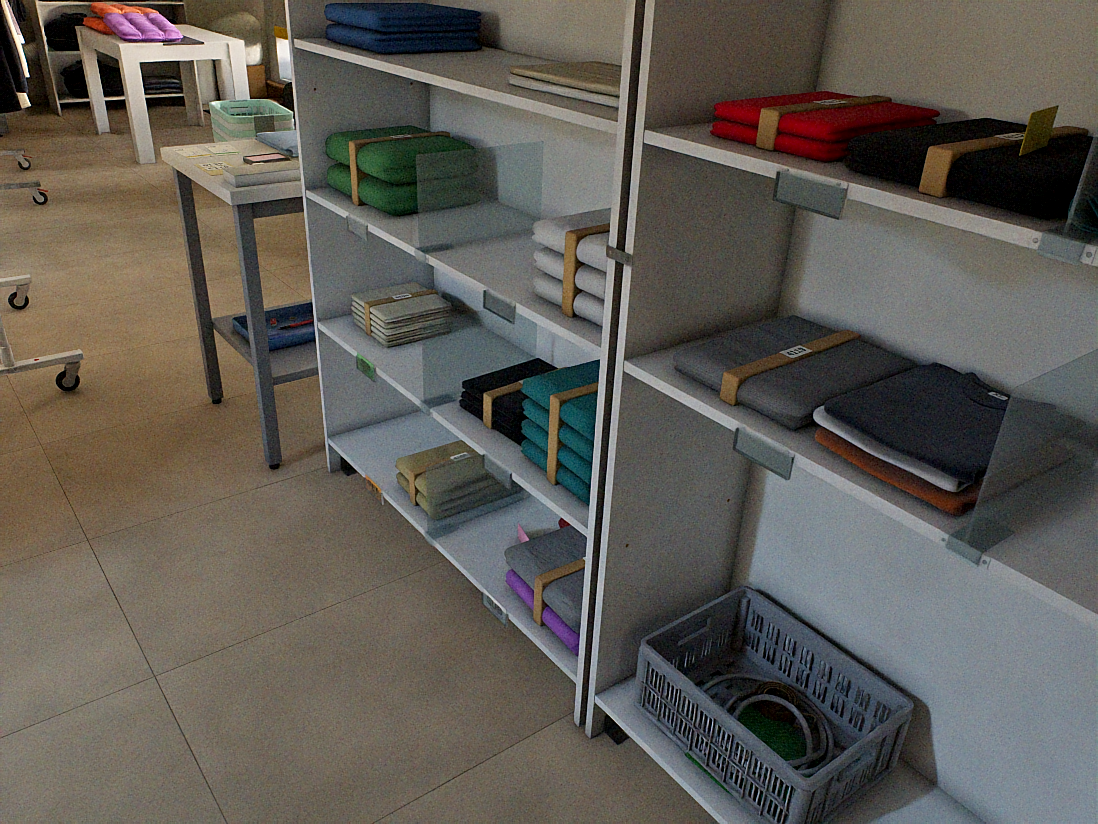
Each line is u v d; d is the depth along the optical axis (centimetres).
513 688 194.5
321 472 268.8
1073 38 112.7
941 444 111.1
